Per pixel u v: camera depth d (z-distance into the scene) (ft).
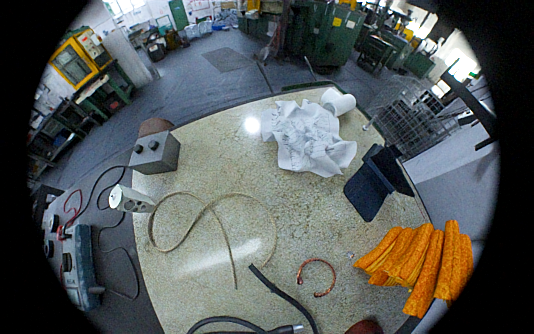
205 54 7.500
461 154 0.469
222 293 0.394
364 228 0.513
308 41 5.280
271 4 5.263
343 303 0.352
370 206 0.546
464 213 0.369
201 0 13.633
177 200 0.574
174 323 0.287
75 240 0.286
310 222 0.542
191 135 0.753
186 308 0.338
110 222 0.480
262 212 0.564
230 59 6.718
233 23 14.201
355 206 0.552
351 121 0.830
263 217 0.554
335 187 0.614
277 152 0.700
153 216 0.527
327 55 5.375
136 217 0.513
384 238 0.457
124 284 0.333
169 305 0.331
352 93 5.349
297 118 0.809
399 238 0.397
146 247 0.451
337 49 5.110
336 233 0.513
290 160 0.663
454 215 0.461
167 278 0.397
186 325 0.293
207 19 12.938
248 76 5.615
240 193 0.586
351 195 0.577
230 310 0.357
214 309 0.353
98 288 0.233
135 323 0.234
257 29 8.358
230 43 8.629
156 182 0.611
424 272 0.178
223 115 0.825
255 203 0.582
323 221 0.541
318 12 3.649
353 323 0.289
